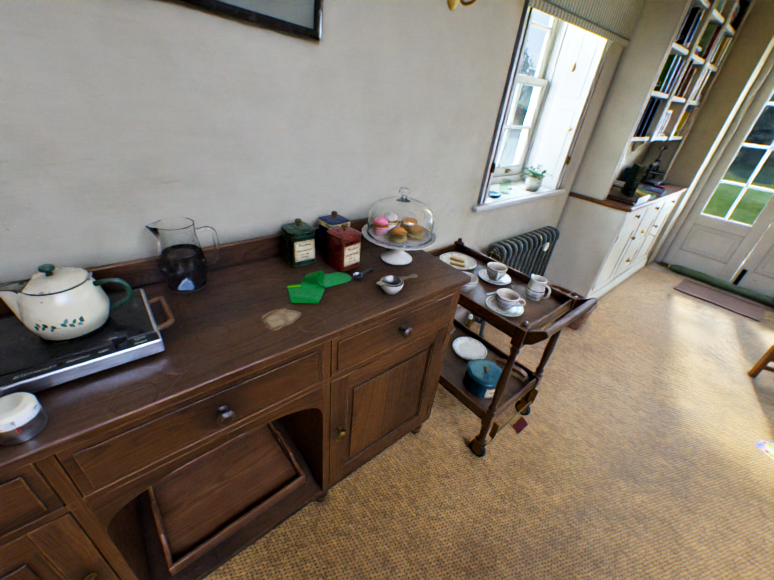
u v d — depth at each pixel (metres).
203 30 0.814
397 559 1.178
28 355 0.634
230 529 1.072
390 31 1.112
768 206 3.079
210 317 0.852
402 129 1.323
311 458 1.242
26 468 0.552
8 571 0.622
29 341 0.664
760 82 2.907
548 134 2.340
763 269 3.211
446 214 1.745
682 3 1.894
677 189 3.115
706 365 2.279
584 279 2.690
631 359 2.258
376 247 1.316
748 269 3.283
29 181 0.742
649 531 1.335
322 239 1.210
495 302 1.373
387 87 1.198
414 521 1.286
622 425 1.775
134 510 1.045
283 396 0.868
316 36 0.956
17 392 0.590
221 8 0.798
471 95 1.477
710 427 1.819
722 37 2.508
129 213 0.884
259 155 1.025
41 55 0.674
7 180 0.721
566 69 2.158
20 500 0.565
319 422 1.064
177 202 0.943
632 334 2.515
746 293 3.205
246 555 1.147
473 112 1.533
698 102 2.935
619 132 2.269
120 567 0.780
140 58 0.766
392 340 1.068
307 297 0.943
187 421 0.708
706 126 3.046
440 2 1.181
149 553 1.028
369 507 1.314
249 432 1.367
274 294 0.968
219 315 0.862
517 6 1.415
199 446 0.767
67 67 0.703
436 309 1.155
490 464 1.516
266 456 1.316
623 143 2.267
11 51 0.649
